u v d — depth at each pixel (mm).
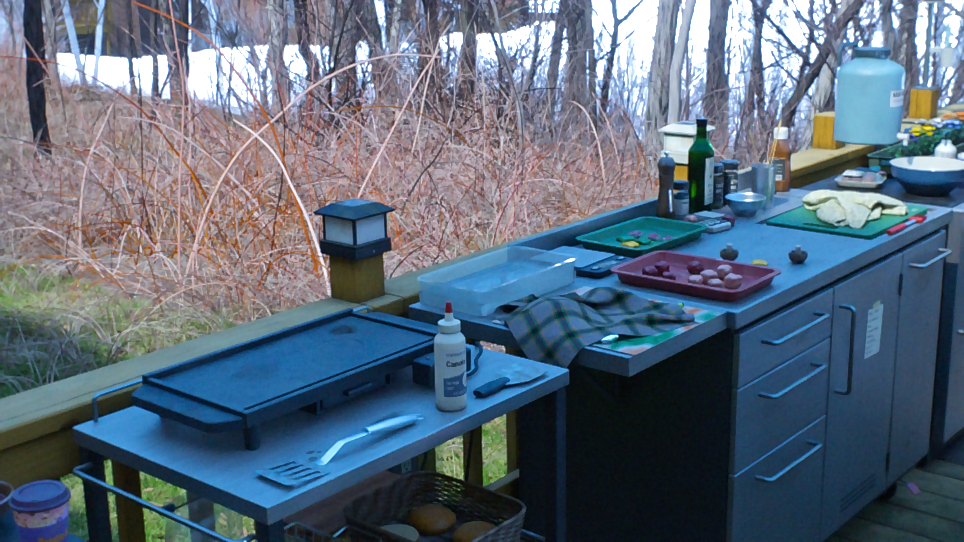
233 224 8070
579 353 2422
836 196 3371
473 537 2380
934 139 4732
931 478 3911
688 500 2837
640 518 2938
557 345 2448
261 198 9755
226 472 1917
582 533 3066
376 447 2000
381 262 2760
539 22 11210
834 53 9186
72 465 2181
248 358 2232
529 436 3111
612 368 2377
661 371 2809
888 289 3269
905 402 3499
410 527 2445
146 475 4933
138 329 6756
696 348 2736
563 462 2383
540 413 3071
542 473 3109
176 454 1988
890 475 3498
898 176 3924
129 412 2168
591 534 3048
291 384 2098
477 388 2210
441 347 2114
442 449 5106
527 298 2668
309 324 2394
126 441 2043
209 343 2467
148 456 1982
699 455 2791
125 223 7705
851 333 3034
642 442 2887
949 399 3890
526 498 3163
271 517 1807
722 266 2835
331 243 2719
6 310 7128
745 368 2702
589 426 2979
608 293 2636
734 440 2725
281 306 6801
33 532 1754
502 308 2631
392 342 2305
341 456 1968
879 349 3286
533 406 3081
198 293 6915
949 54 5063
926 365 3585
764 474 2860
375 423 2099
